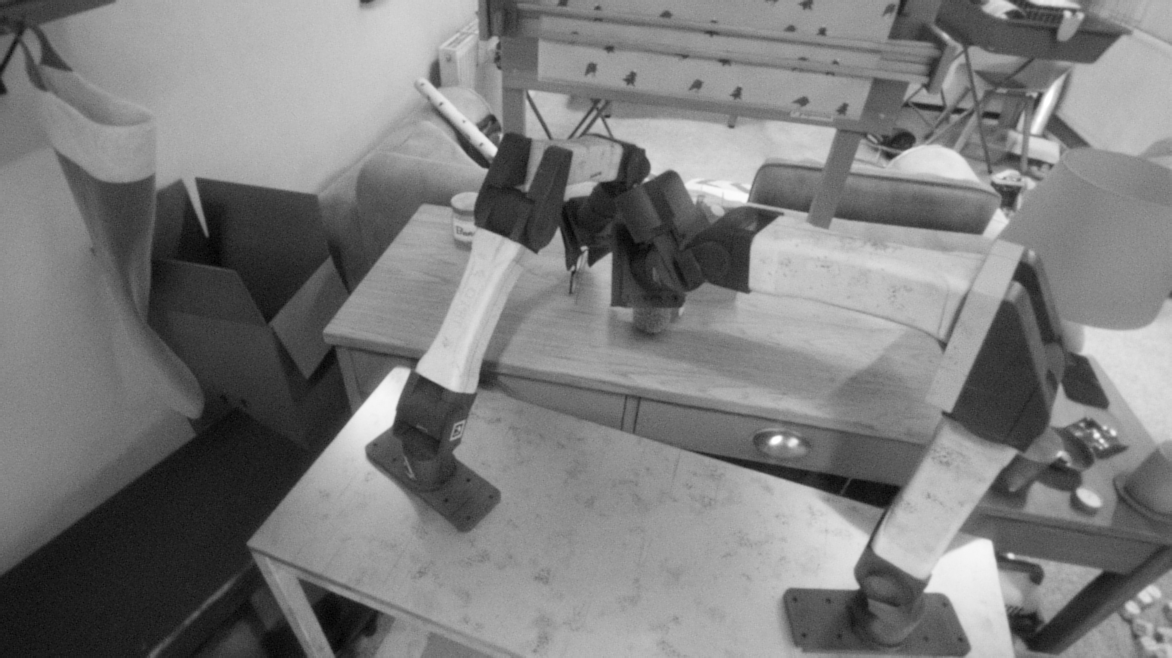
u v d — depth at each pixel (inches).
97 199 29.52
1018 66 130.73
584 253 47.27
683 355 38.83
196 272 37.41
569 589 27.84
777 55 34.57
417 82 76.16
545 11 34.84
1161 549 38.17
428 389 29.22
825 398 36.60
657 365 37.96
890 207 51.66
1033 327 16.60
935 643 26.46
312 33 59.85
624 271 28.27
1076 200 34.71
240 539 35.19
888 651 26.09
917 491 21.60
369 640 51.97
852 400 36.61
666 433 39.84
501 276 29.05
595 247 42.07
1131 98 130.15
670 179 23.69
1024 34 108.02
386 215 54.25
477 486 31.36
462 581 27.81
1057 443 36.38
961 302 17.32
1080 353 49.58
